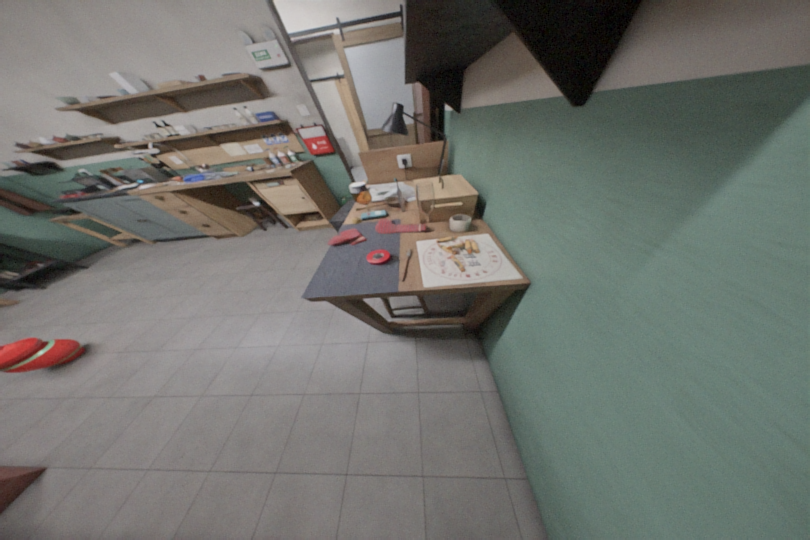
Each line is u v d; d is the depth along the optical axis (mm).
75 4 1086
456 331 1014
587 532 347
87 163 1905
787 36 110
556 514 449
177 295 1555
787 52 111
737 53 127
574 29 184
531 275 414
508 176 454
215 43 1229
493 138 505
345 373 911
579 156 256
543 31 185
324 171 2048
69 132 1658
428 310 1085
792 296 120
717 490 167
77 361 1151
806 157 110
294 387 888
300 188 1723
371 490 613
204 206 1955
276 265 1737
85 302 1631
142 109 1526
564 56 200
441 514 560
